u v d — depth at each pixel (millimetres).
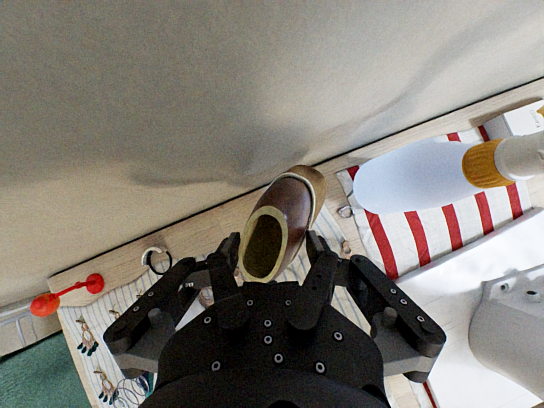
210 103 79
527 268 239
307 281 83
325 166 297
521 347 186
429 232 275
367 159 289
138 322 69
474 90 209
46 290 685
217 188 220
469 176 108
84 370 339
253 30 54
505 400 236
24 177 72
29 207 95
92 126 64
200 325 69
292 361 55
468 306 248
